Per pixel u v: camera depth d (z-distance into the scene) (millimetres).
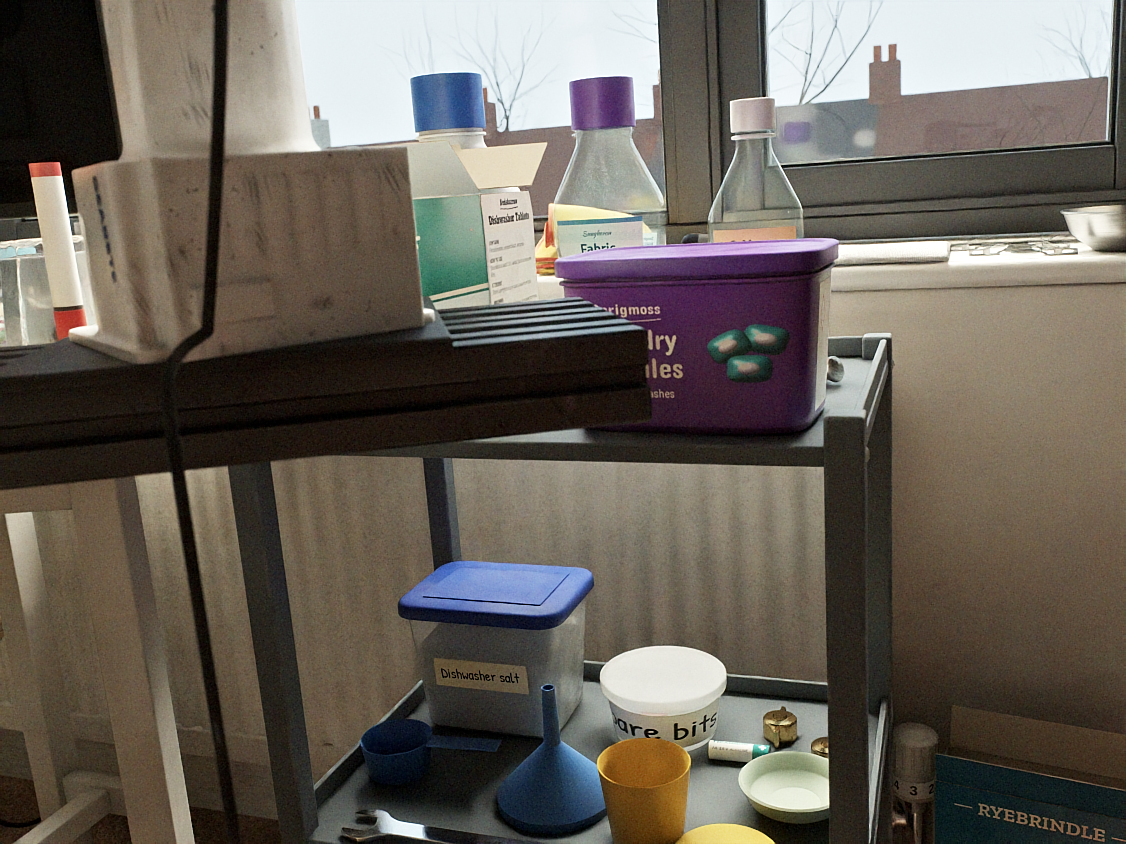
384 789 840
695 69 1286
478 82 844
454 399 443
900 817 1131
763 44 1284
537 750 801
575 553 1157
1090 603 1083
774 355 604
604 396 447
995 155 1214
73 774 1358
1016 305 1042
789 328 600
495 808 804
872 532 867
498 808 803
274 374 422
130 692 765
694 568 1114
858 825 629
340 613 1283
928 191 1247
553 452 641
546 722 791
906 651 1160
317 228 420
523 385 447
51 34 1032
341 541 1258
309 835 786
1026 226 1204
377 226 435
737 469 1078
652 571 1136
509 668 882
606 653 1173
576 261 633
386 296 443
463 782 842
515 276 704
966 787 1019
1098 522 1063
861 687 608
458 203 656
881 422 844
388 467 1216
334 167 422
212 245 356
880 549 868
